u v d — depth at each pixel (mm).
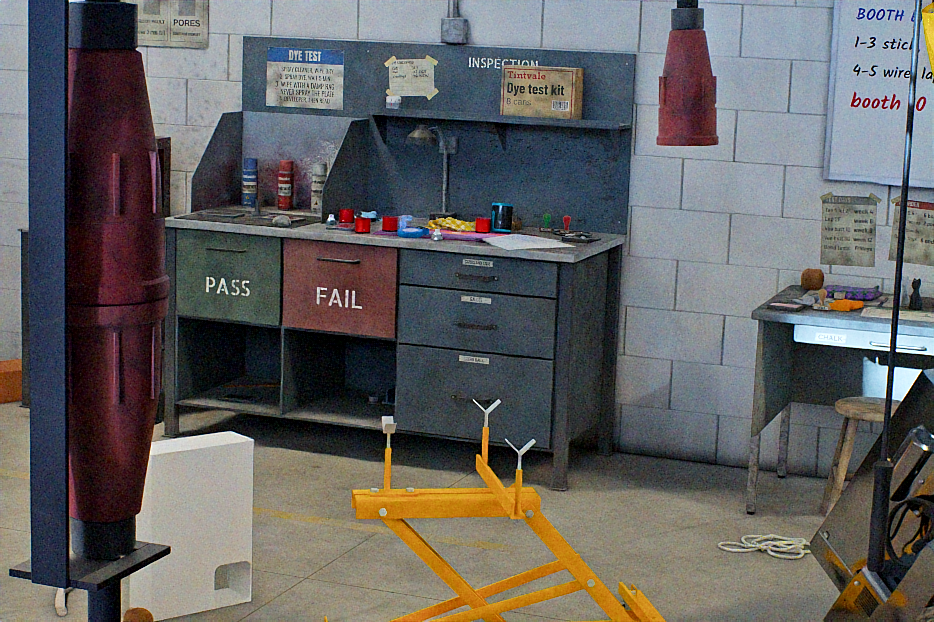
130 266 1013
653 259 7196
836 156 6861
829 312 6371
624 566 5871
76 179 1001
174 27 7813
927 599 4665
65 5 959
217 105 7802
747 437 7164
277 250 7031
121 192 1006
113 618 1071
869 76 6772
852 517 5071
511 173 7333
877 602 4859
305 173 7666
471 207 7418
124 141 1005
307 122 7627
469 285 6760
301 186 7682
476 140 7367
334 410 7263
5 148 8231
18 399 7877
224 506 5286
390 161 7519
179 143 7897
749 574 5832
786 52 6883
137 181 1011
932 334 6128
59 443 1001
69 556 1015
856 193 6866
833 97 6828
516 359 6736
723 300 7117
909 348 6145
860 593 4895
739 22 6932
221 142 7583
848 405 6318
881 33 6732
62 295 986
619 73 7108
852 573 5085
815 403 7004
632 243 7218
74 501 1046
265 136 7709
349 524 6228
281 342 7104
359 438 7445
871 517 2426
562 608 5441
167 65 7863
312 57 7575
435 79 7393
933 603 4677
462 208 7433
